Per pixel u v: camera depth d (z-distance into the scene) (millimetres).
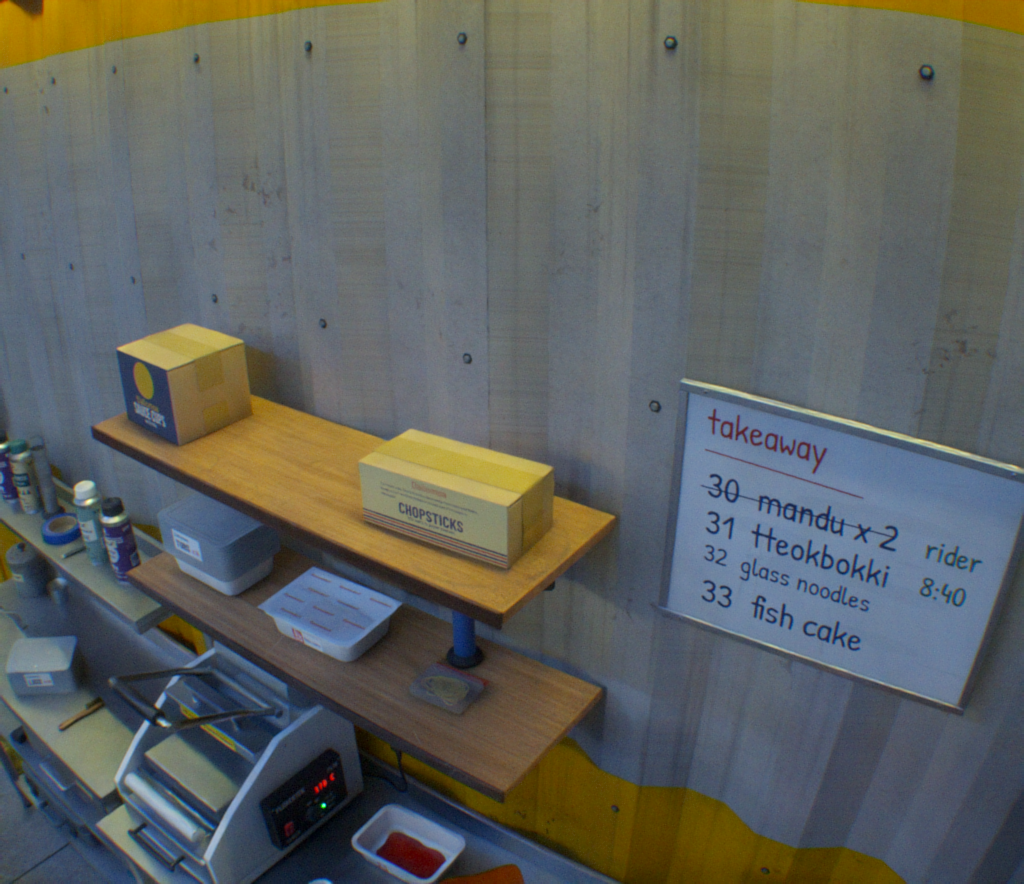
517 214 1088
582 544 1082
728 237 940
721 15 830
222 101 1310
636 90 916
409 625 1414
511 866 1272
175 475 1262
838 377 923
